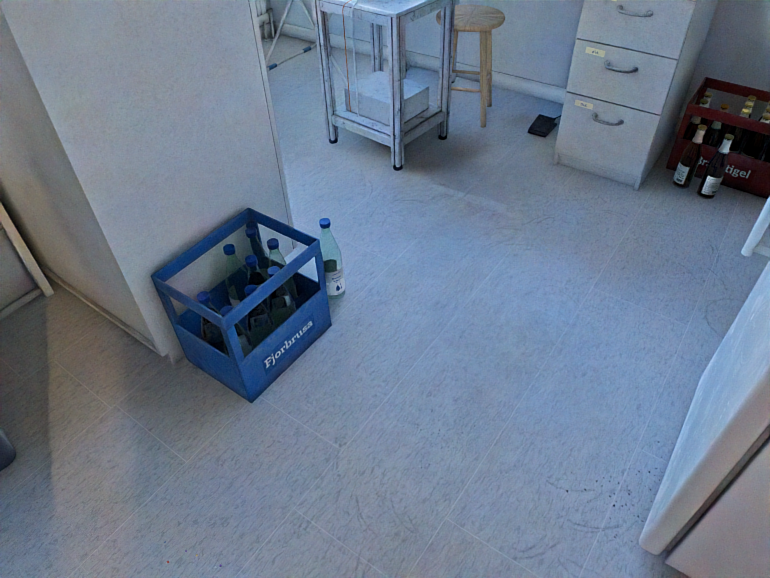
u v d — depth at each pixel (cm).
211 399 153.1
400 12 189.6
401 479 134.3
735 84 219.6
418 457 138.3
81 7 102.1
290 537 125.0
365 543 123.5
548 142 245.9
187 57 125.5
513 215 208.2
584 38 192.9
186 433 145.5
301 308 153.6
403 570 118.9
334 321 172.6
